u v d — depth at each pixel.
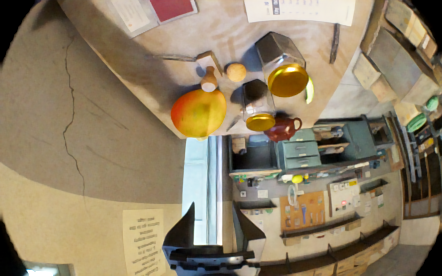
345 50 0.189
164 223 0.447
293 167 1.667
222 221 1.394
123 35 0.175
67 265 0.079
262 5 0.148
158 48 0.222
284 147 1.793
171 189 0.540
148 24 0.166
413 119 0.469
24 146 0.058
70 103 0.162
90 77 0.204
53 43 0.078
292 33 0.190
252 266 0.097
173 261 0.095
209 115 0.292
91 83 0.210
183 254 0.104
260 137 2.095
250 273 0.098
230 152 1.935
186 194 1.492
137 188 0.353
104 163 0.252
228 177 2.036
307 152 1.698
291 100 0.374
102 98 0.248
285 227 1.853
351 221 1.454
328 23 0.149
